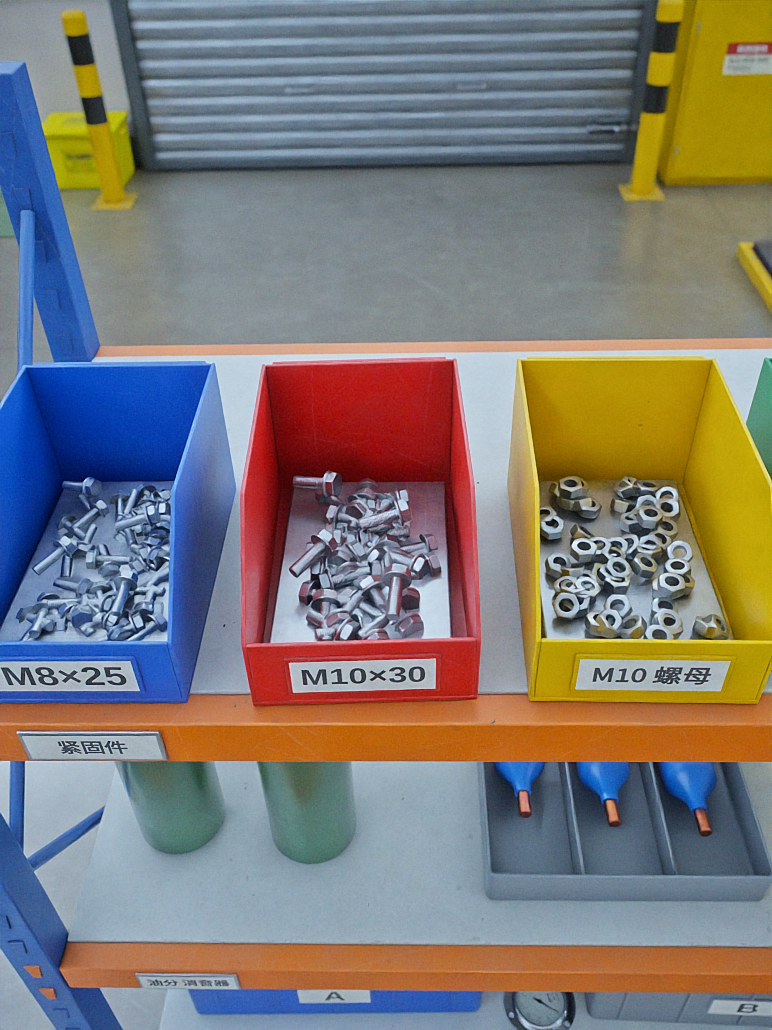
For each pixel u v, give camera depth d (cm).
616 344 94.8
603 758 61.1
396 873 90.9
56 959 84.5
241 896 89.5
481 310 377.1
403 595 63.3
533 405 71.5
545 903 88.2
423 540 68.8
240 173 503.0
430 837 93.8
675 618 61.0
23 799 80.8
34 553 68.9
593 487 73.7
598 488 73.6
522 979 84.5
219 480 70.9
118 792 98.7
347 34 463.8
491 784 97.9
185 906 88.9
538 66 471.7
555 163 500.2
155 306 386.7
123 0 451.9
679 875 84.9
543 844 92.5
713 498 67.9
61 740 60.4
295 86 479.0
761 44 428.5
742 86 440.9
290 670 57.5
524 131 492.3
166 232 444.9
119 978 85.9
